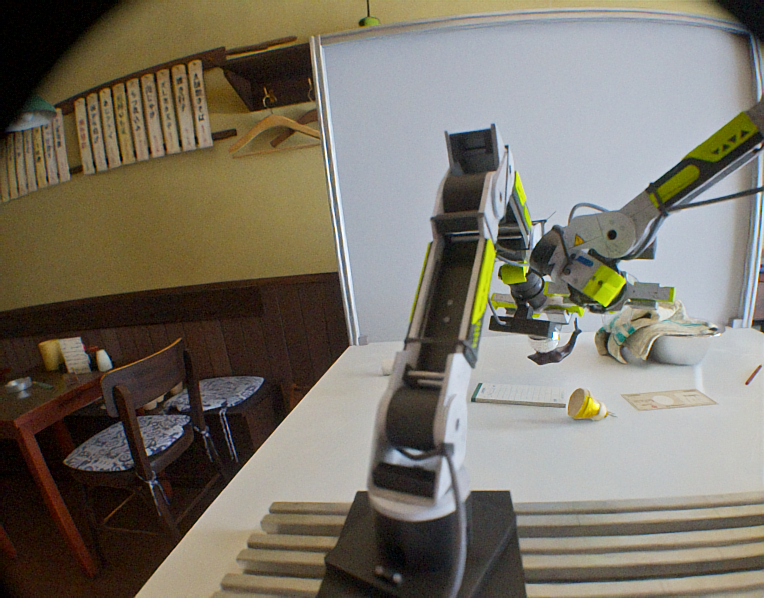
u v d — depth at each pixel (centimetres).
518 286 72.7
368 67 103.4
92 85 163.9
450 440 34.8
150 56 158.4
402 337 128.9
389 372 99.6
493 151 44.7
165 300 196.1
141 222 185.5
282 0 147.6
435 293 44.0
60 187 182.5
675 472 54.7
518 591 34.4
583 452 61.9
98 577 138.4
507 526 40.2
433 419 34.2
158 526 166.8
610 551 38.9
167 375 134.8
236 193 177.1
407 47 100.7
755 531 37.4
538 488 54.8
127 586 134.7
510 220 63.6
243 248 185.6
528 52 98.2
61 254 195.0
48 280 201.0
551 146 105.8
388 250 120.0
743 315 112.3
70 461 129.3
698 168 38.1
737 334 108.3
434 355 42.2
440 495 33.5
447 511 34.0
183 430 153.6
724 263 110.6
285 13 149.5
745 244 108.0
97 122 167.8
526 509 45.3
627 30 93.1
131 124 169.6
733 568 36.3
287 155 169.7
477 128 106.2
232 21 151.7
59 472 198.1
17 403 124.2
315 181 172.5
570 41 96.0
